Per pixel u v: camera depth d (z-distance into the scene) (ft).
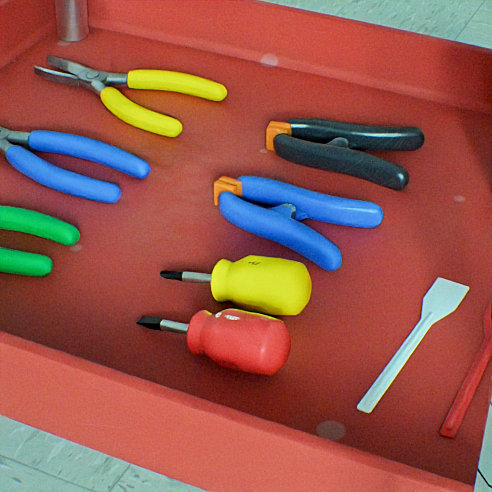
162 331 2.323
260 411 2.147
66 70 3.127
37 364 2.057
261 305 2.310
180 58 3.208
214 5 3.183
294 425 2.118
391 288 2.423
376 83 3.083
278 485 1.947
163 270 2.438
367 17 4.232
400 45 3.005
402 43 2.999
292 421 2.126
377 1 4.338
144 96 3.047
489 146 2.851
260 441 1.912
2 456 2.560
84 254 2.520
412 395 2.175
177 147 2.852
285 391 2.187
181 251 2.526
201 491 2.482
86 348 2.284
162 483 2.500
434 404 2.156
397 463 1.836
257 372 2.175
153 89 3.075
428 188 2.709
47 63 3.195
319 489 1.910
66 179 2.672
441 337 2.302
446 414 2.135
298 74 3.134
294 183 2.727
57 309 2.376
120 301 2.396
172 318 2.353
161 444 2.021
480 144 2.858
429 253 2.515
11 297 2.407
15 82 3.114
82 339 2.304
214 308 2.377
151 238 2.563
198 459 2.000
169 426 1.989
